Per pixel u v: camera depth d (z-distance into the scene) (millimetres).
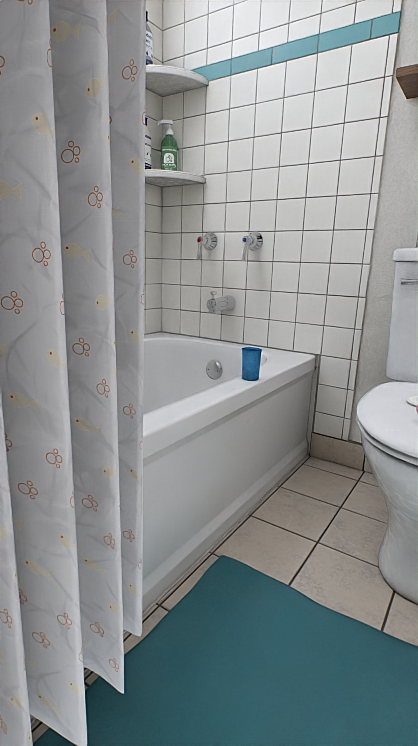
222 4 1465
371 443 795
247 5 1417
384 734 642
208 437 979
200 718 657
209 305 1567
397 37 1196
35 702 530
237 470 1138
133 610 650
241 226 1583
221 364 1647
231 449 1088
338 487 1377
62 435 409
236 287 1644
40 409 411
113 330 441
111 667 573
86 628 583
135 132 466
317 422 1556
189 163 1660
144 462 786
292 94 1388
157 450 796
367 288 1376
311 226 1433
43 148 347
